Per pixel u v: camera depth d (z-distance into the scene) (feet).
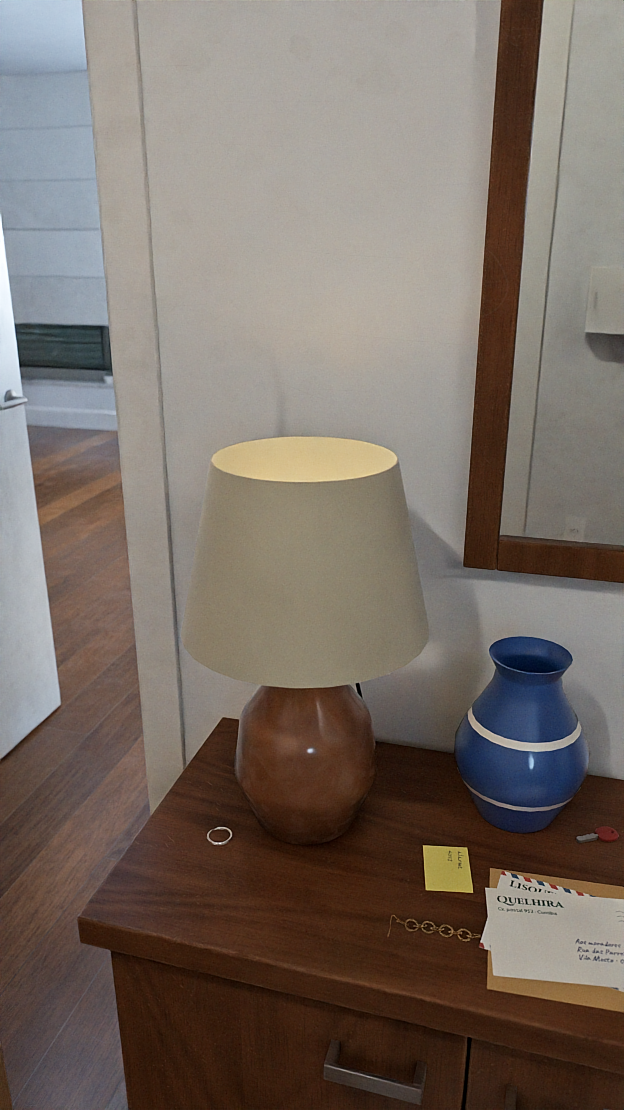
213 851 3.105
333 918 2.799
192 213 3.257
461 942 2.704
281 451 3.092
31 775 8.033
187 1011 2.909
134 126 3.165
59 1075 5.155
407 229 3.061
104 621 11.261
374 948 2.681
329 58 2.939
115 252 3.356
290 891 2.915
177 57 3.076
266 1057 2.879
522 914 2.800
